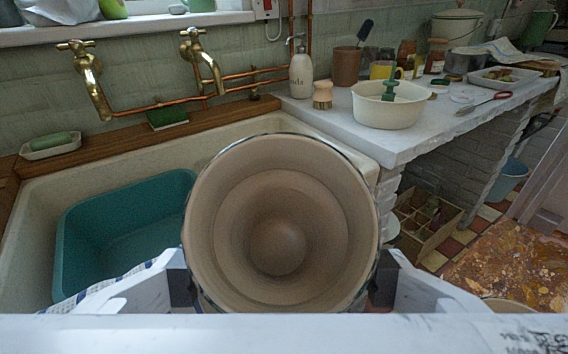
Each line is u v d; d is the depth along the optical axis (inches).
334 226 5.51
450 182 58.11
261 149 4.55
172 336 2.19
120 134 28.04
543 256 14.48
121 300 3.03
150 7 32.46
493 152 48.75
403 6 44.49
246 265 5.89
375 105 24.88
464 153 53.22
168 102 29.99
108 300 3.04
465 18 42.15
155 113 28.63
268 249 7.68
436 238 52.34
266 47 34.59
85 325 2.31
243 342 2.14
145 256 26.50
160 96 30.29
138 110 28.60
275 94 37.09
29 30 21.56
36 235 20.93
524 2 65.72
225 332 2.23
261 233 7.79
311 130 30.06
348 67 36.54
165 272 3.73
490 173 50.77
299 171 5.44
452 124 26.63
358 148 26.07
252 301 4.12
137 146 27.94
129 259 26.28
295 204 6.49
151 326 2.30
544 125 61.22
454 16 42.78
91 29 23.54
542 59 38.54
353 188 4.38
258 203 6.25
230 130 32.44
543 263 14.12
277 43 35.17
